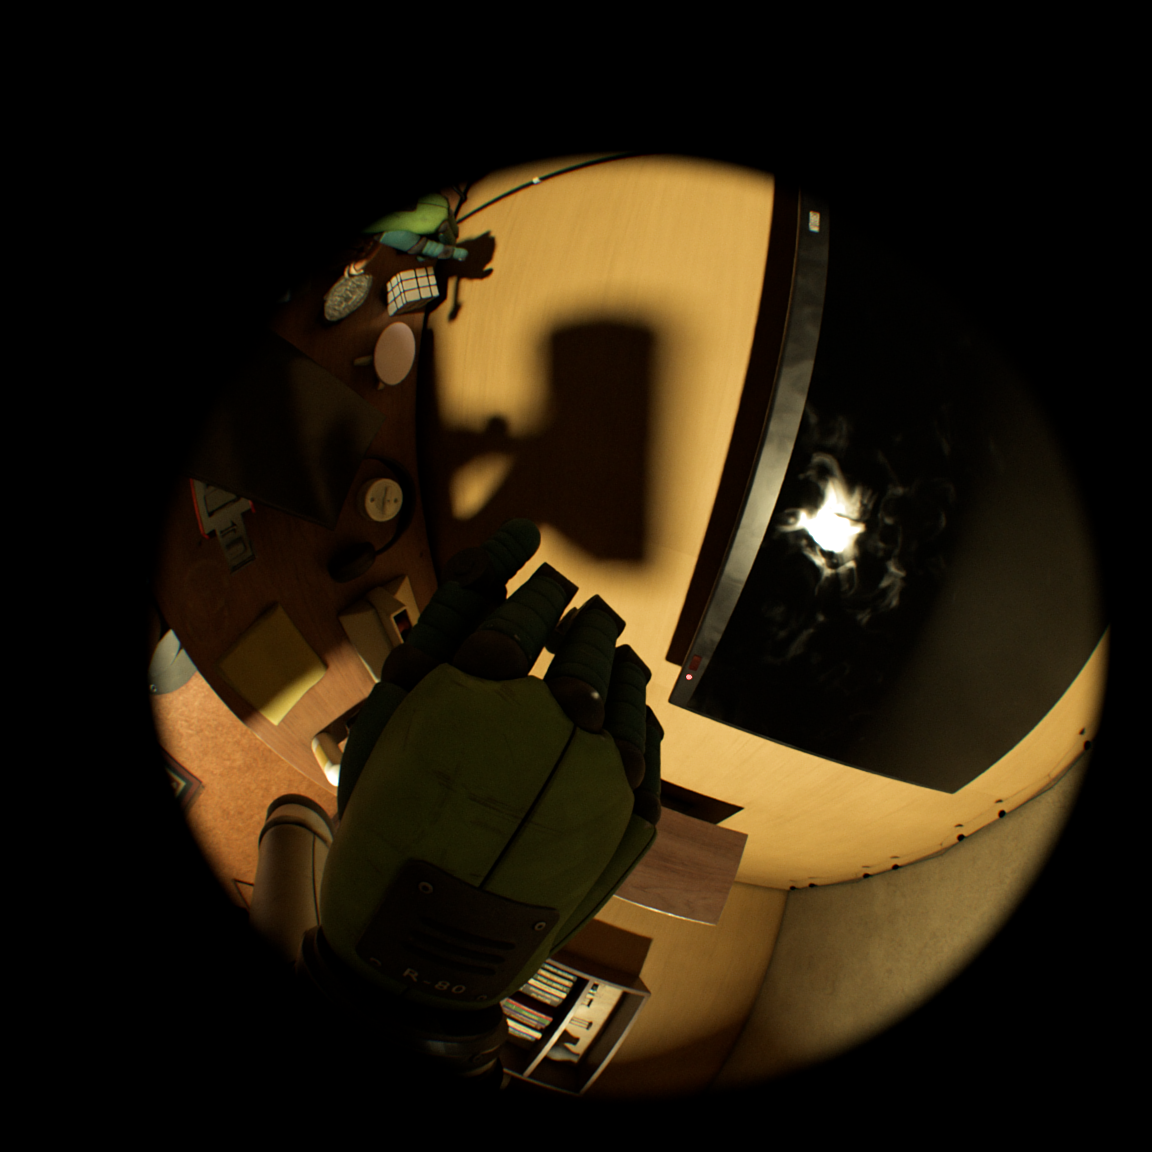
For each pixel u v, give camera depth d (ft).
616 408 0.687
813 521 0.485
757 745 1.261
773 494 0.496
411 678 0.171
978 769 0.469
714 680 0.844
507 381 0.718
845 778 1.140
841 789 1.202
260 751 1.182
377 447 0.786
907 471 0.317
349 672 1.056
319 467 0.461
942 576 0.372
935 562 0.370
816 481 0.436
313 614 0.775
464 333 0.597
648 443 0.724
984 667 0.366
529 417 0.791
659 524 0.867
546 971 1.772
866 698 0.635
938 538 0.341
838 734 0.749
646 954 2.485
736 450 0.640
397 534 1.082
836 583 0.530
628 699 0.265
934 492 0.300
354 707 1.115
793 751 1.184
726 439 0.633
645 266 0.333
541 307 0.495
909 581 0.430
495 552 0.246
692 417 0.630
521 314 0.522
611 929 2.858
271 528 0.441
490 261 0.331
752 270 0.255
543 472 0.909
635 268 0.344
